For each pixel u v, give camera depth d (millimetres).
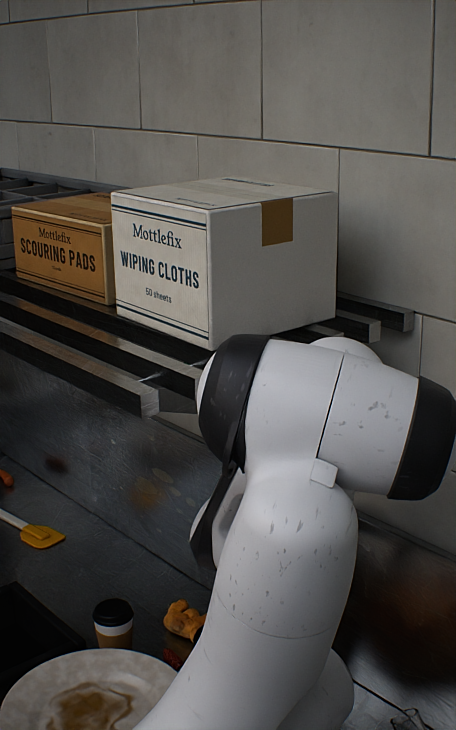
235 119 1328
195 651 766
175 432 1608
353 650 1373
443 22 1016
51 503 1973
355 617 1352
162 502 1698
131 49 1480
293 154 1254
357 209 1189
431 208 1097
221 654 718
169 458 1643
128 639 1416
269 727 733
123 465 1777
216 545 1049
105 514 1884
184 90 1401
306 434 686
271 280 1035
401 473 683
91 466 1881
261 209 998
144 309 1092
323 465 687
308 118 1216
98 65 1563
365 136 1148
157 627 1537
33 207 1299
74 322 1123
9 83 1820
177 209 992
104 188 1590
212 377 709
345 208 1205
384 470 687
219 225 965
